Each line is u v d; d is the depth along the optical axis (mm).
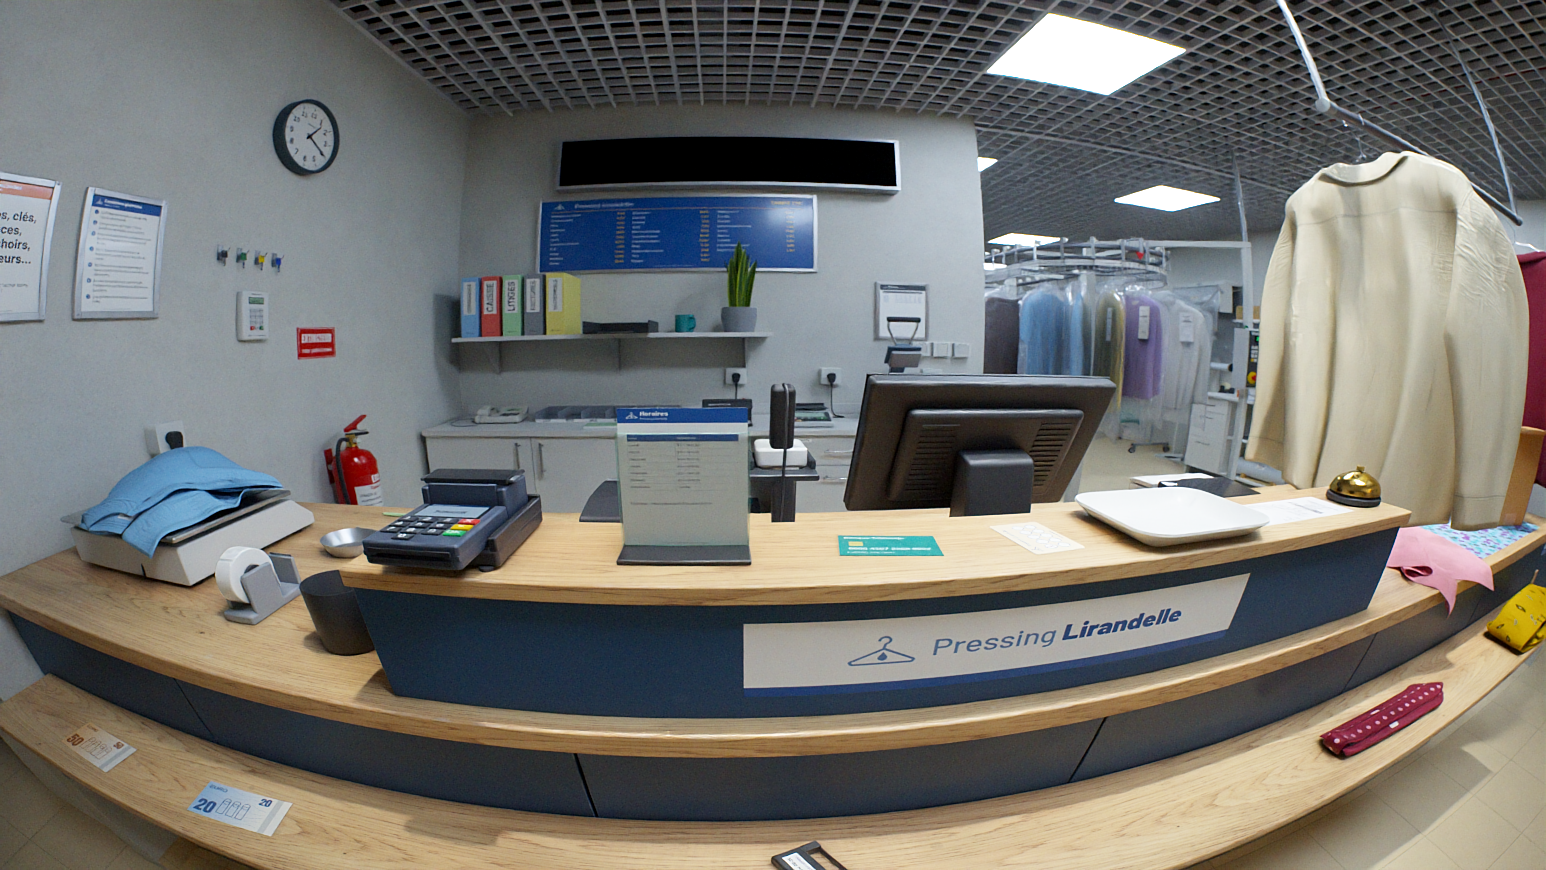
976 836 447
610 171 2425
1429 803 459
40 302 565
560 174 2418
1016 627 458
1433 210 455
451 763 478
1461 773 481
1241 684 502
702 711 465
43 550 570
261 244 1232
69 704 414
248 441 1252
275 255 1298
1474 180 1369
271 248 1278
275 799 410
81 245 636
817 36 2376
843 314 2683
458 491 490
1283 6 491
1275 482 3410
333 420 1663
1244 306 2430
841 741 444
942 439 788
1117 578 441
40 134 429
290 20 979
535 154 2470
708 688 460
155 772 369
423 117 1959
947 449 797
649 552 484
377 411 1941
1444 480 516
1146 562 439
